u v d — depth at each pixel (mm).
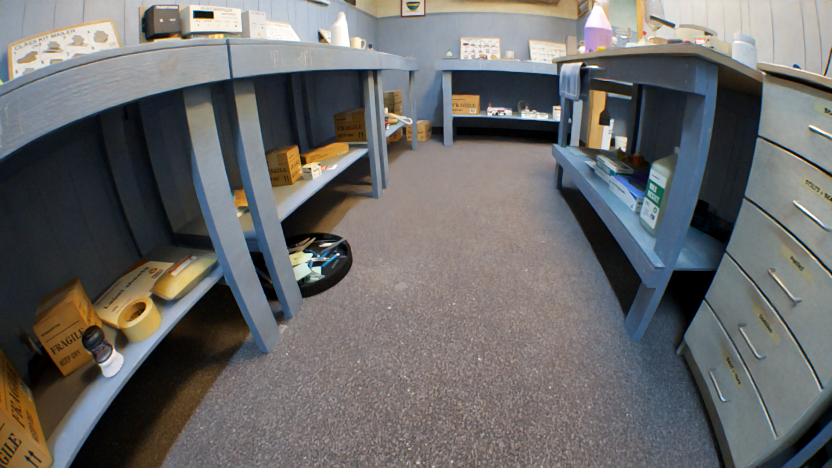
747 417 337
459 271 1241
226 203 687
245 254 773
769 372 314
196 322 980
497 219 1632
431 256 1347
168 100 866
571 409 667
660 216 781
